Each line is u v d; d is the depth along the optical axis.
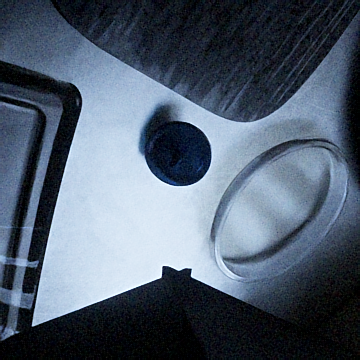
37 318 0.227
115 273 0.244
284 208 0.302
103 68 0.172
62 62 0.160
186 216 0.251
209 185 0.248
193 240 0.267
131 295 0.066
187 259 0.274
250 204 0.278
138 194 0.222
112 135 0.193
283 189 0.289
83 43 0.161
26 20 0.142
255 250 0.311
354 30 0.243
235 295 0.331
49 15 0.146
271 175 0.274
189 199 0.245
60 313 0.235
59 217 0.201
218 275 0.303
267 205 0.289
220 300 0.069
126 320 0.053
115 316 0.054
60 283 0.223
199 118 0.217
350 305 0.465
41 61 0.155
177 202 0.241
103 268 0.236
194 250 0.273
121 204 0.219
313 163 0.292
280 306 0.385
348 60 0.255
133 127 0.198
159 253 0.256
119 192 0.214
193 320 0.058
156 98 0.196
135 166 0.211
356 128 0.299
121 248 0.236
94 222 0.215
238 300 0.070
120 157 0.203
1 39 0.140
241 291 0.332
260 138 0.250
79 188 0.199
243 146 0.246
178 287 0.076
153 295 0.068
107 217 0.218
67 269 0.221
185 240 0.263
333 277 0.415
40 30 0.148
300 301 0.403
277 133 0.256
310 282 0.392
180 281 0.081
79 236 0.214
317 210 0.328
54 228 0.202
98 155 0.195
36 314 0.225
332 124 0.281
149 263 0.256
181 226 0.254
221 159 0.242
